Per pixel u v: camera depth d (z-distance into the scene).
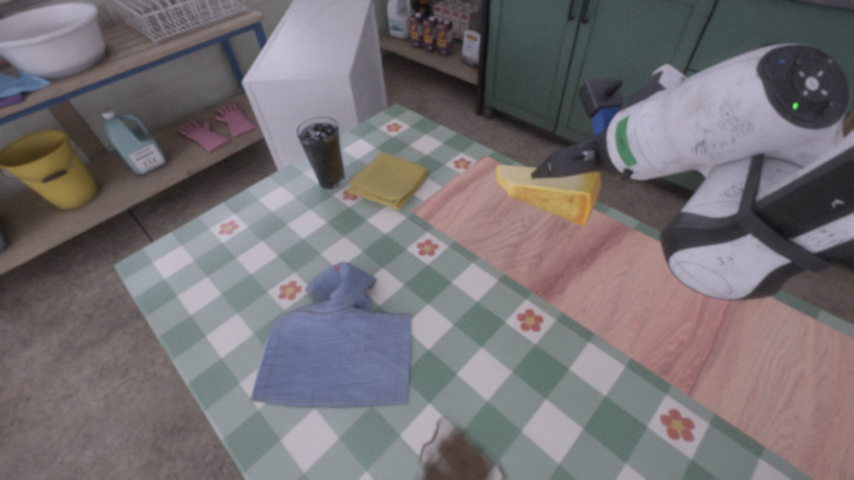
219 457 1.259
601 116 0.505
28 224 1.711
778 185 0.285
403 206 0.876
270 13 2.295
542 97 2.024
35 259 1.876
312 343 0.665
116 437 1.319
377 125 1.092
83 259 1.857
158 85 2.078
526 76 2.020
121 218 2.027
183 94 2.184
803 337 0.625
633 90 1.689
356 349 0.649
